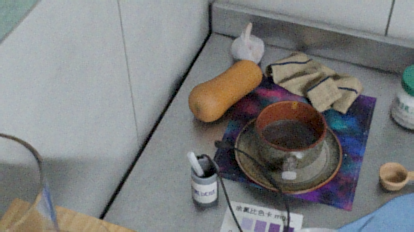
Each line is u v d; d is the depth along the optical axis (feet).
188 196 2.812
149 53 2.873
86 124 2.437
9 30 1.823
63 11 2.064
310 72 3.311
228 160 2.938
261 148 2.768
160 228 2.699
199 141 3.036
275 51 3.480
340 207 2.745
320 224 2.695
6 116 1.902
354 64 3.392
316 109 2.835
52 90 2.124
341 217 2.717
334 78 3.267
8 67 1.848
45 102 2.100
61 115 2.228
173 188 2.845
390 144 2.996
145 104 2.987
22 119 1.991
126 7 2.516
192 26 3.361
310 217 2.721
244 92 3.133
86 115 2.418
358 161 2.916
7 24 1.791
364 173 2.879
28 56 1.934
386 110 3.151
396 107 3.041
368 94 3.232
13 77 1.885
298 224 2.691
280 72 3.264
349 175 2.861
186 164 2.939
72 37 2.163
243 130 2.993
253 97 3.221
